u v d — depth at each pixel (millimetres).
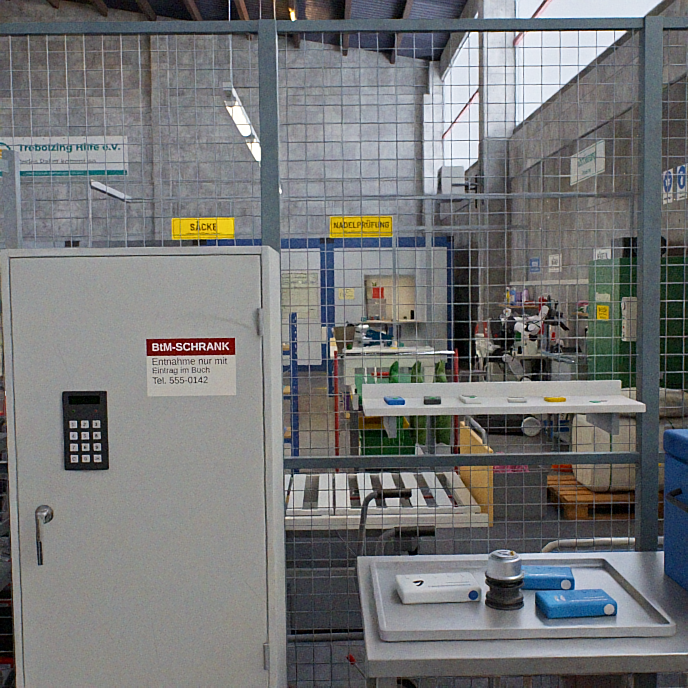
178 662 2032
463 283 19123
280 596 2226
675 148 7389
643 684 2509
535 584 2143
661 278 6905
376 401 2353
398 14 19659
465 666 1775
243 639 2031
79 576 2016
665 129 7601
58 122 22875
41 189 22975
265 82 2391
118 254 1972
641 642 1835
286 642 2489
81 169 22944
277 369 2230
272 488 2010
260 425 2001
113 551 2014
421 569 2313
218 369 1991
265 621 2029
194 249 1974
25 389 1988
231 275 1979
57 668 2029
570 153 10573
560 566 2320
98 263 1973
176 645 2029
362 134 23001
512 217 13952
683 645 1817
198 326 1985
